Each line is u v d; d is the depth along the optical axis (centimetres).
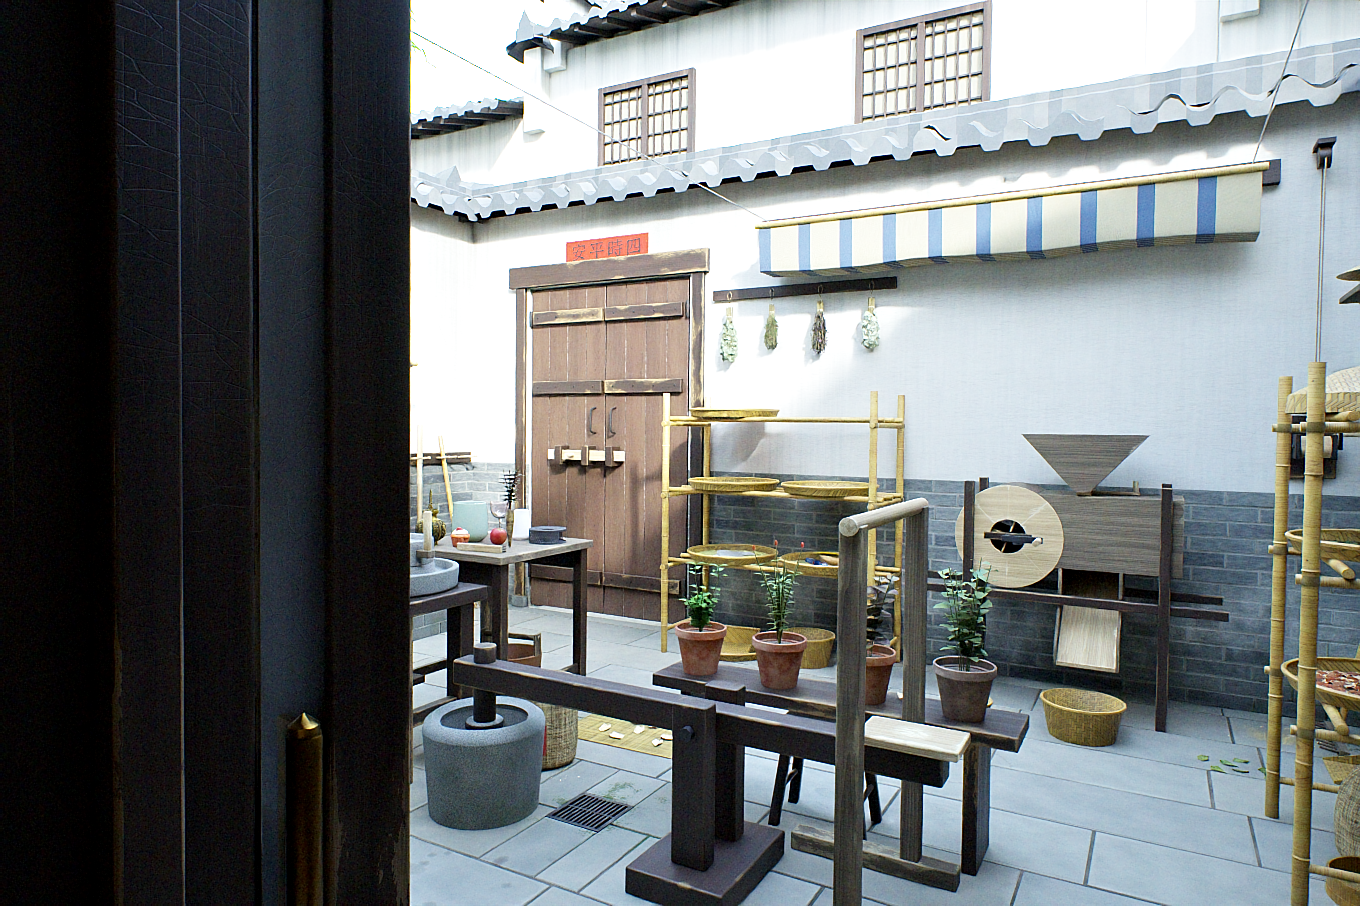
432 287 551.0
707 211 492.8
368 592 35.9
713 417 440.3
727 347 480.6
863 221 422.1
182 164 29.1
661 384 507.7
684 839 219.6
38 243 25.4
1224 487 370.5
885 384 443.4
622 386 521.5
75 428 26.4
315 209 34.5
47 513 25.8
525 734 257.5
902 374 438.9
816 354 461.7
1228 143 367.2
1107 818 265.1
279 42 36.2
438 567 321.4
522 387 560.2
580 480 542.4
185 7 29.0
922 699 226.5
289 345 36.1
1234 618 369.8
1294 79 344.0
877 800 260.3
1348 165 347.1
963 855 230.7
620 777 292.0
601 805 270.4
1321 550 223.4
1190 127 374.0
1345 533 249.6
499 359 572.9
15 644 25.1
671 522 509.8
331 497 34.5
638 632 498.0
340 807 35.2
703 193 493.8
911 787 226.8
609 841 247.0
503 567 314.9
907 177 435.5
